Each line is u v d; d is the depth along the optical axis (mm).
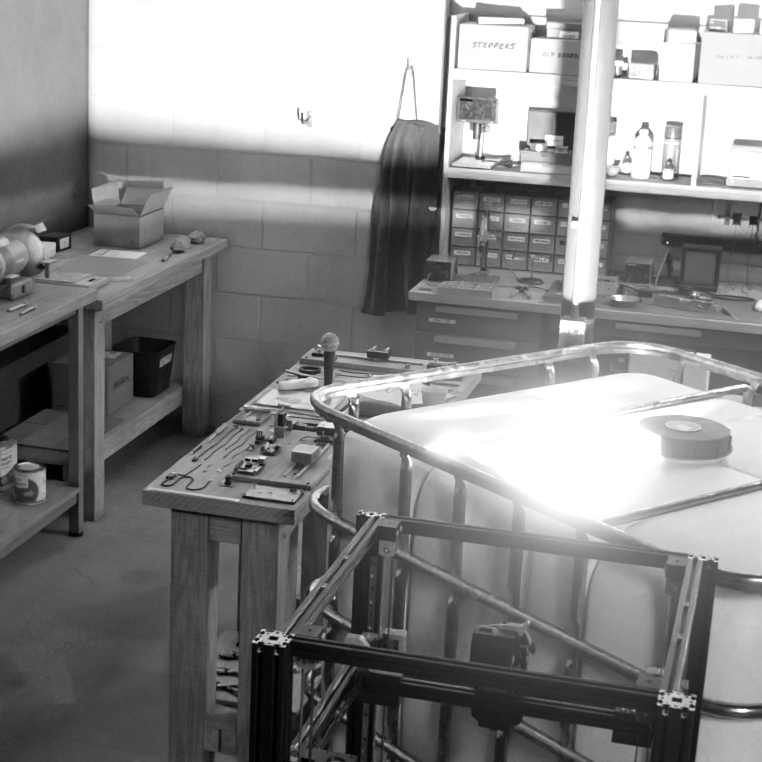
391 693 2200
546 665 2896
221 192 6875
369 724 2379
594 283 4324
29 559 5580
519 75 6131
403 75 6536
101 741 4346
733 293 6130
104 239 6635
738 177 6050
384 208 6559
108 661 4825
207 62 6756
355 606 2340
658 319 5719
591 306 4336
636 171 6168
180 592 3791
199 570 3763
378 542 2306
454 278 6211
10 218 6365
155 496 3693
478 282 6080
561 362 4386
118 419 6430
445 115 6526
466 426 3328
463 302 5906
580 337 4289
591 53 4131
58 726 4420
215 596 3843
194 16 6725
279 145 6754
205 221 6927
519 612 2892
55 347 6898
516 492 2850
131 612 5180
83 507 5957
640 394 3612
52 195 6708
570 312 4310
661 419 3256
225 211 6890
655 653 2670
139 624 5093
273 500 3649
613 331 5826
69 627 5051
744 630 2571
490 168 6264
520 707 2158
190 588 3781
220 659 4154
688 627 1959
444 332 6011
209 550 3764
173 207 6953
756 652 2571
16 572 5463
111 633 5020
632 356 4591
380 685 2209
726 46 5906
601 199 4267
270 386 4575
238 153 6813
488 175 6256
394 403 4419
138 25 6803
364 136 6642
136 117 6903
